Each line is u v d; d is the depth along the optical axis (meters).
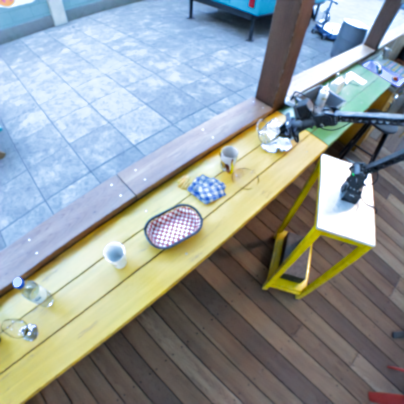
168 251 1.050
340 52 4.010
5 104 3.049
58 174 2.422
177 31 4.369
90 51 3.860
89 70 3.500
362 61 2.231
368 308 1.845
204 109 3.046
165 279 0.987
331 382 1.545
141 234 1.084
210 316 1.802
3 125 2.813
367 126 2.080
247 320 1.795
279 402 1.479
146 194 1.220
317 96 1.700
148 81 3.345
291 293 1.914
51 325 0.853
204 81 3.397
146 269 1.004
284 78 1.380
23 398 0.709
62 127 2.793
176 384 1.533
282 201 2.378
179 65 3.618
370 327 1.759
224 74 3.532
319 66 1.923
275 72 1.356
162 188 1.217
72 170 2.456
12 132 2.740
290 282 1.811
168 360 1.619
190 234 1.094
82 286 0.947
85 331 0.856
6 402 0.698
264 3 3.548
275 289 1.929
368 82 1.980
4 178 2.366
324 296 1.904
